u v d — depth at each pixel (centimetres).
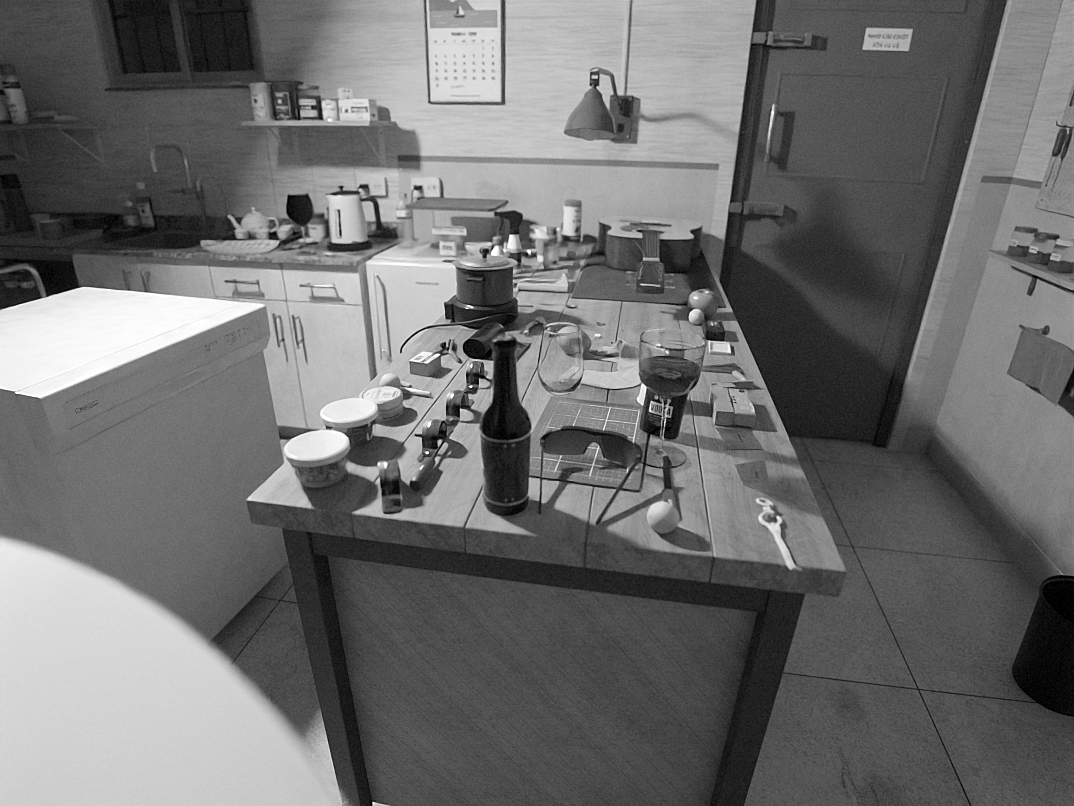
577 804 103.5
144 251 235.8
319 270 228.2
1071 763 133.1
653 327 146.8
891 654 163.4
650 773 96.8
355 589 90.5
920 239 235.3
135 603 28.8
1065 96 189.3
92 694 24.1
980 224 224.8
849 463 257.9
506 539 73.7
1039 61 200.2
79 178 280.7
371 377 245.4
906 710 147.1
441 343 131.4
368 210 263.7
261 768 21.5
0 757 21.4
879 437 270.0
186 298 160.9
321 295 232.4
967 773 131.8
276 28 238.7
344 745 100.9
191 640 26.9
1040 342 182.2
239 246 242.2
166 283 242.1
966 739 139.5
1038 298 197.6
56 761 21.4
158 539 135.9
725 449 92.7
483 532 73.8
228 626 169.6
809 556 69.7
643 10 215.3
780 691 152.6
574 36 222.6
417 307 226.8
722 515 77.0
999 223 223.1
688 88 223.4
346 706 98.7
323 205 266.1
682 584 75.1
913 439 264.4
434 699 98.1
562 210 249.9
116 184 278.8
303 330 240.2
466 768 104.5
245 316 149.9
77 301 157.6
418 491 81.0
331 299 232.4
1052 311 190.2
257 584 172.3
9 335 132.3
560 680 91.1
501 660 91.5
